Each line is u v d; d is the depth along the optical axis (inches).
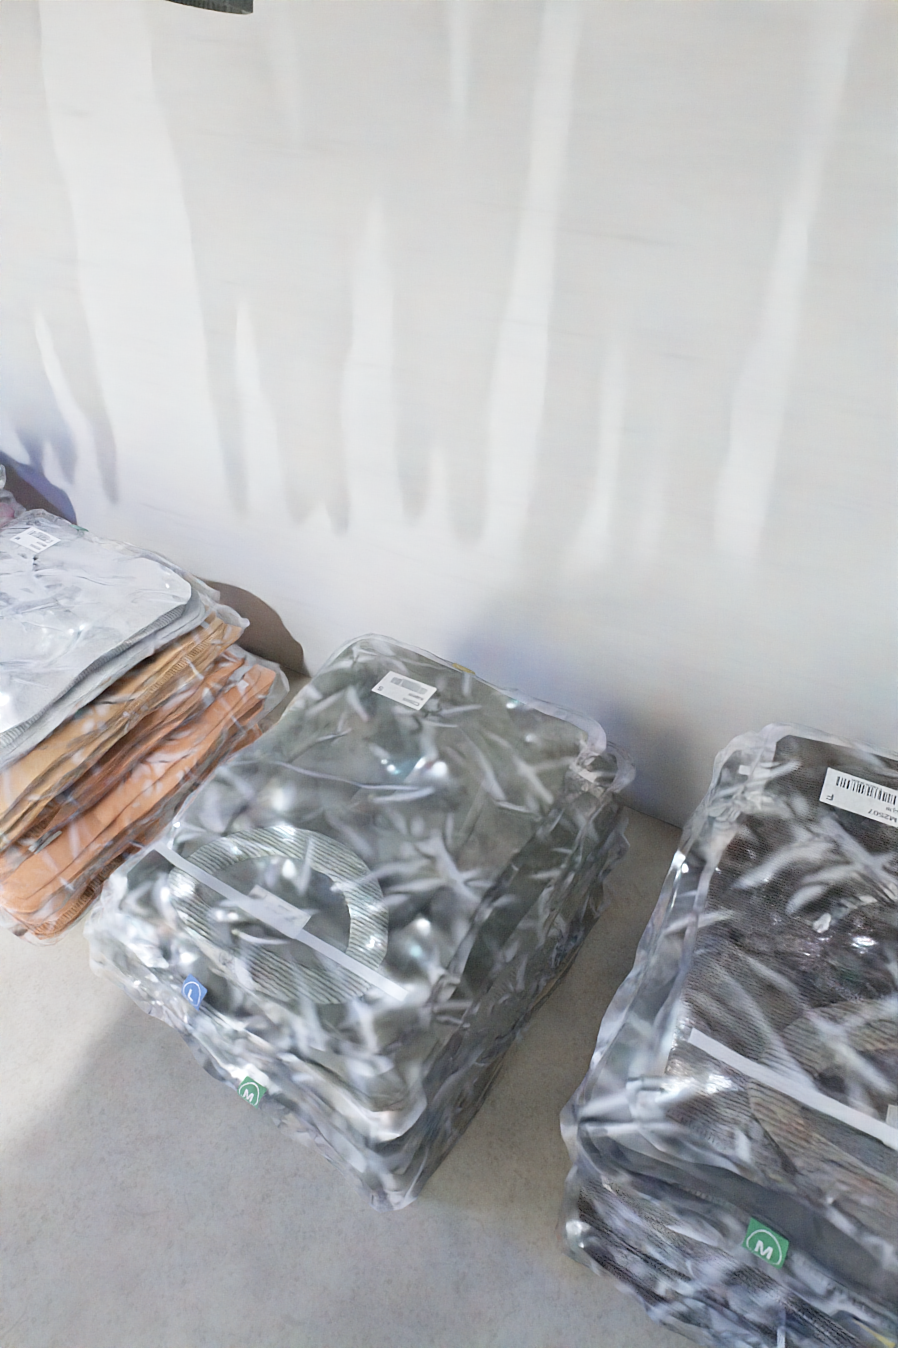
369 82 22.53
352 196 24.81
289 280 27.82
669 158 19.98
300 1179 24.46
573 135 20.75
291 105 24.07
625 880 32.36
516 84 20.71
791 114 18.28
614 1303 22.15
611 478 26.10
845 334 20.31
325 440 31.39
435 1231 23.43
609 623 29.67
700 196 20.13
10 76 28.69
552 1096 26.21
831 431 21.85
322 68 22.96
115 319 33.29
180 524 39.47
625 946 30.19
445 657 35.38
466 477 29.02
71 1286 22.54
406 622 35.31
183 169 27.31
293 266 27.40
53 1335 21.76
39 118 29.13
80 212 30.80
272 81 23.93
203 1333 21.74
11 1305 22.25
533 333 24.51
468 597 32.52
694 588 26.97
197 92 25.37
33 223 32.41
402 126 22.79
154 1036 27.75
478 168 22.43
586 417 25.27
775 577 25.24
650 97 19.43
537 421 26.23
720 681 28.68
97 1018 28.24
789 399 21.91
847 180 18.47
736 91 18.53
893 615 24.02
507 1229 23.45
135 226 29.84
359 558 34.41
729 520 24.89
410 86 22.05
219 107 25.29
